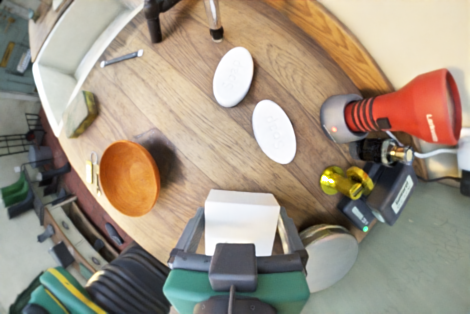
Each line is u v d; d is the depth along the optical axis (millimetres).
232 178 255
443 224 137
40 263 398
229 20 218
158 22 173
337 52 216
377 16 111
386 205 187
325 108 234
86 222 1042
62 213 804
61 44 227
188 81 230
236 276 83
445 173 163
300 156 258
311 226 266
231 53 201
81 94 183
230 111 241
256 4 215
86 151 228
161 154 242
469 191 89
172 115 235
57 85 264
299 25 221
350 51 191
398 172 190
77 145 223
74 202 1021
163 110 233
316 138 256
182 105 235
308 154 258
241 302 74
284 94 243
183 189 252
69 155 223
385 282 175
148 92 227
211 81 233
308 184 265
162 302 396
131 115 229
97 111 220
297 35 229
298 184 264
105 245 1087
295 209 269
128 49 209
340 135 221
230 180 255
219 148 247
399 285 146
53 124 217
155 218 255
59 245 608
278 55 233
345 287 240
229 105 218
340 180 225
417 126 86
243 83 212
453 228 111
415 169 237
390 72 169
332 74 243
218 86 208
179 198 253
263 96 241
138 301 322
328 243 205
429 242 147
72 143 221
